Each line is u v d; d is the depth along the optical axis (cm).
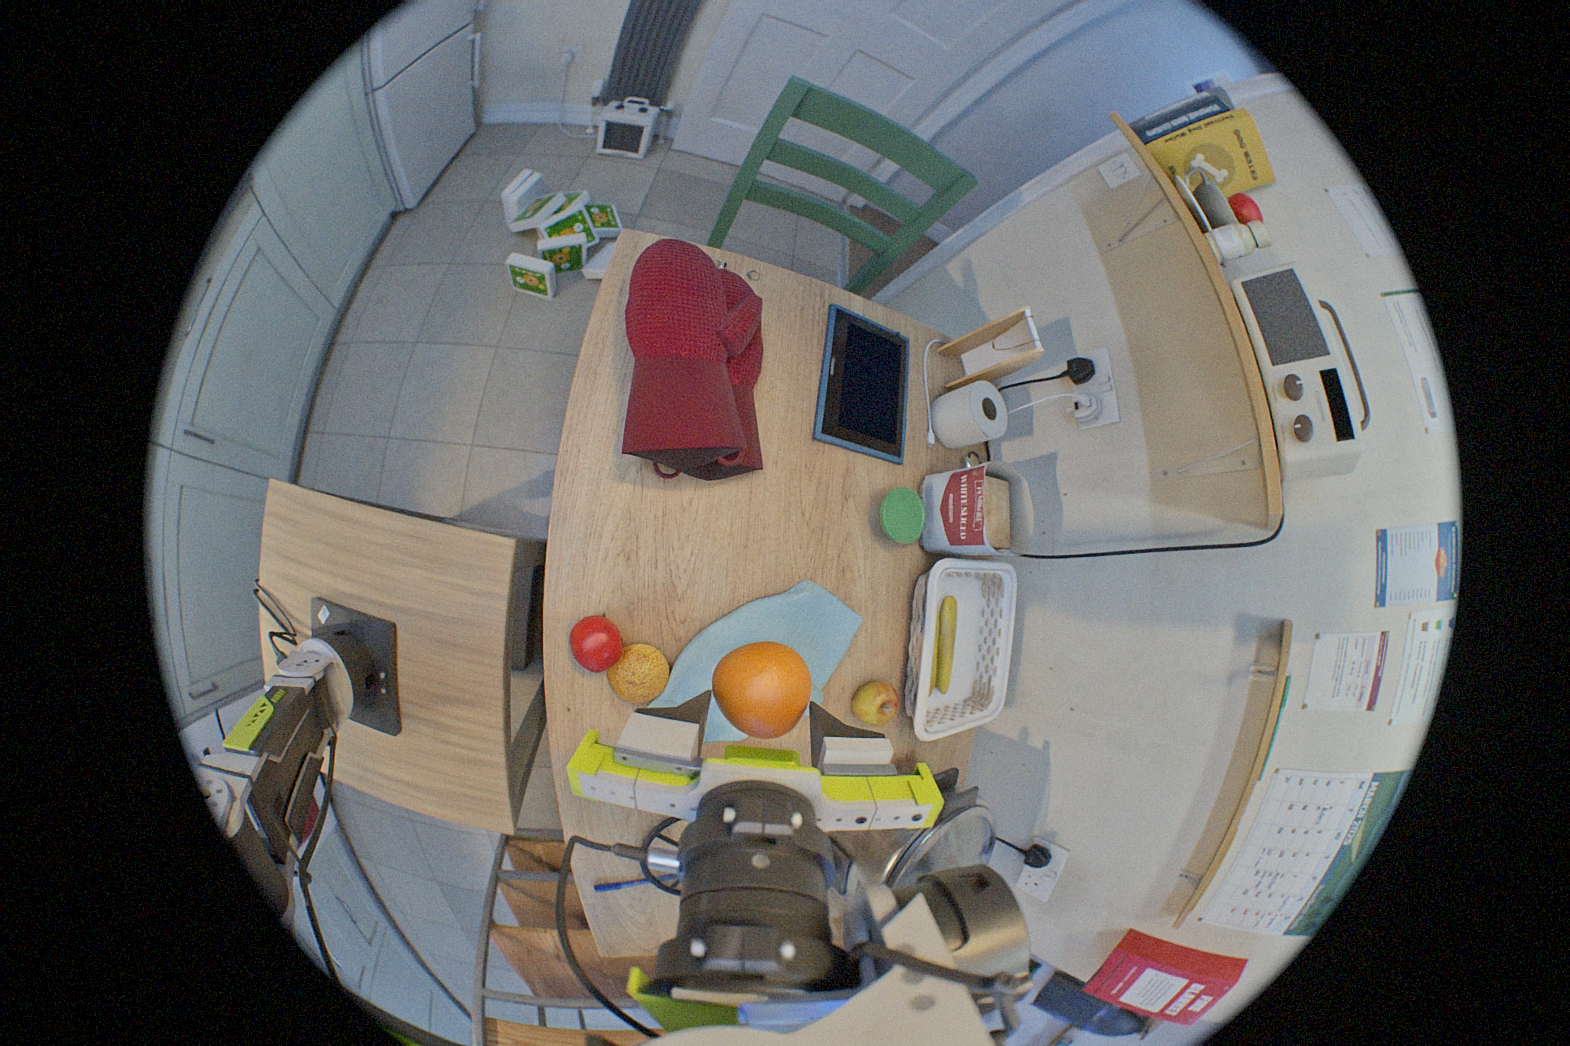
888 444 61.8
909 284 106.5
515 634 76.7
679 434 41.3
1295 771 15.5
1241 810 19.8
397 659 28.4
